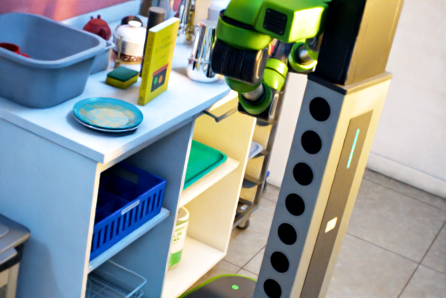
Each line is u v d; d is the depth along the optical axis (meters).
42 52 2.387
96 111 2.180
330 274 2.410
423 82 4.071
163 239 2.657
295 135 2.087
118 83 2.375
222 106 2.969
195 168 2.874
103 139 2.069
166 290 2.891
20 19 2.370
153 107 2.305
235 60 1.955
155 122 2.218
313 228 2.156
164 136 2.522
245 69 1.955
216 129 3.013
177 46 2.805
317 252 2.246
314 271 2.290
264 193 3.891
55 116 2.136
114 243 2.367
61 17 2.642
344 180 2.179
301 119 2.063
